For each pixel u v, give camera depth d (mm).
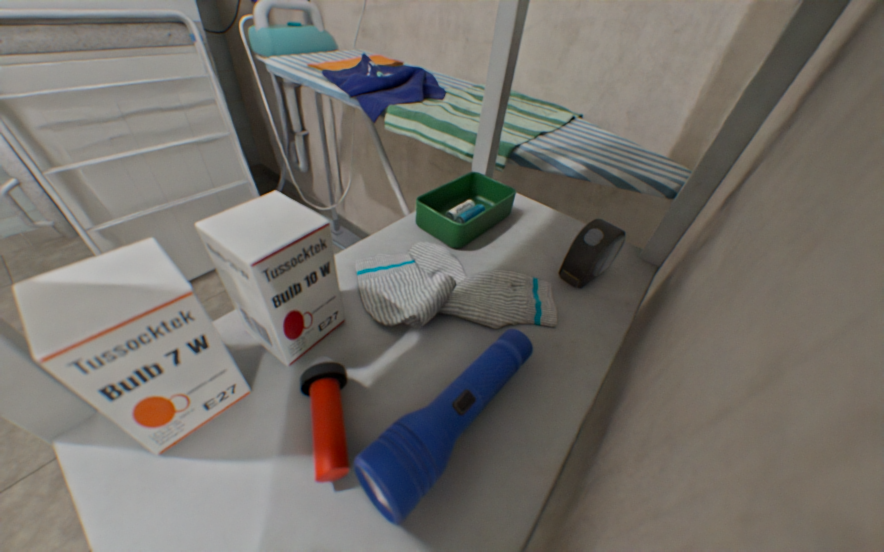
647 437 178
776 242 166
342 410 235
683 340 218
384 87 730
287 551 190
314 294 260
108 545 185
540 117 714
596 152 594
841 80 221
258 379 265
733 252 226
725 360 144
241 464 220
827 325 96
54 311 162
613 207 854
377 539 198
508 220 473
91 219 1058
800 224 152
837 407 77
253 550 189
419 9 942
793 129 267
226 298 1370
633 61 691
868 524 57
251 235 218
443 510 211
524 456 240
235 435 233
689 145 697
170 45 1009
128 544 186
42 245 1499
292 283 235
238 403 249
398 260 374
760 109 303
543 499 221
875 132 135
